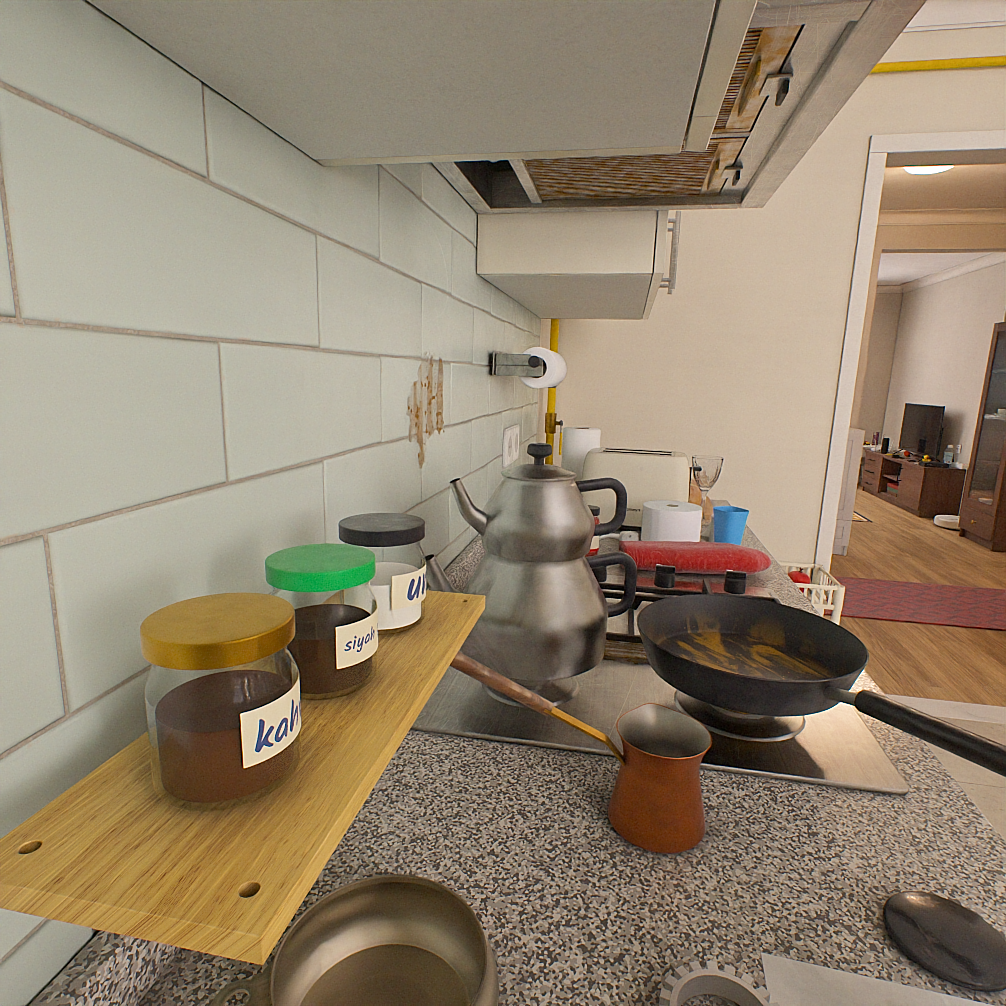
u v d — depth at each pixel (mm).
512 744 651
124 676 377
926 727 501
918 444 6925
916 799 582
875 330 8081
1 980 311
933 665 2958
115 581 365
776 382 2378
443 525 1044
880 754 640
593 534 715
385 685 398
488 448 1354
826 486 2402
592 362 2492
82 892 236
